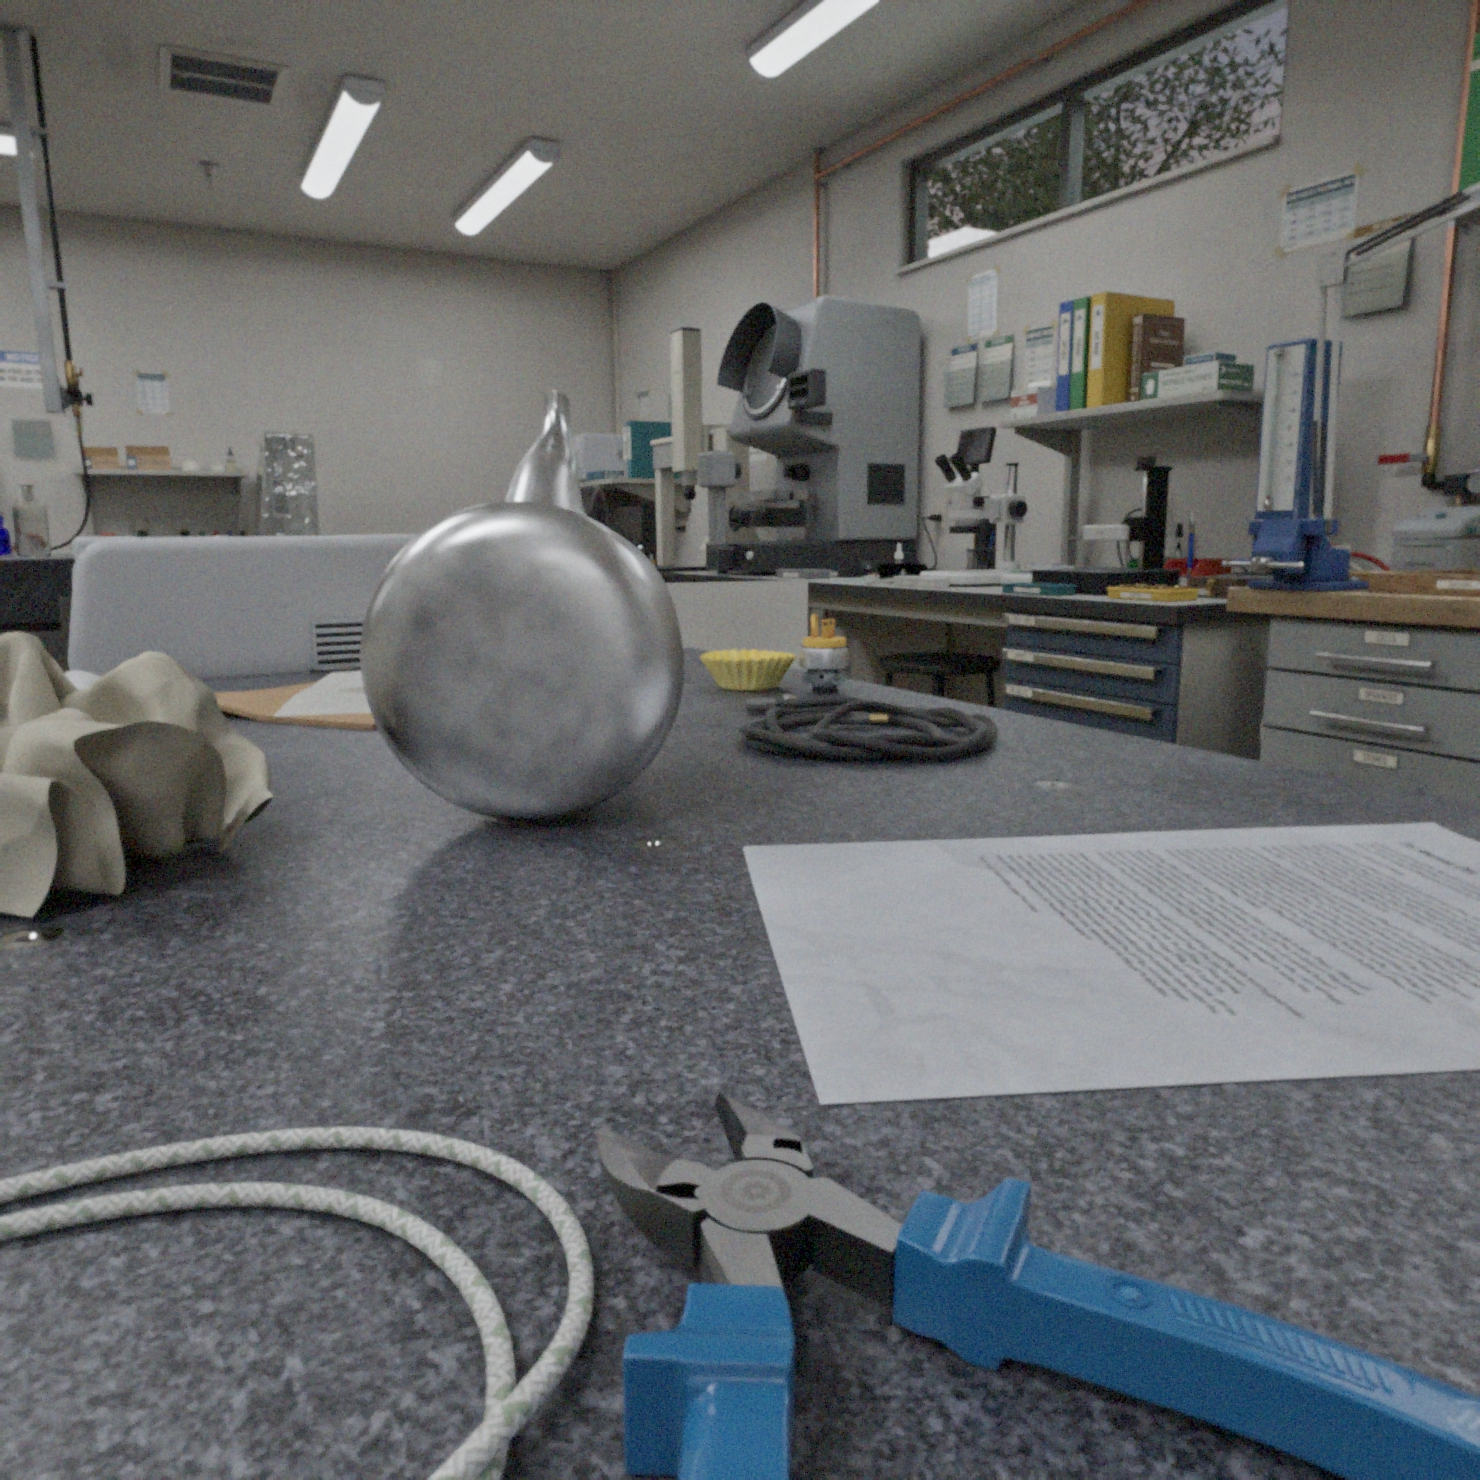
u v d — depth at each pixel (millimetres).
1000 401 3706
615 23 3343
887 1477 157
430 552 474
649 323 6117
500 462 6363
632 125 4179
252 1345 184
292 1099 264
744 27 3377
